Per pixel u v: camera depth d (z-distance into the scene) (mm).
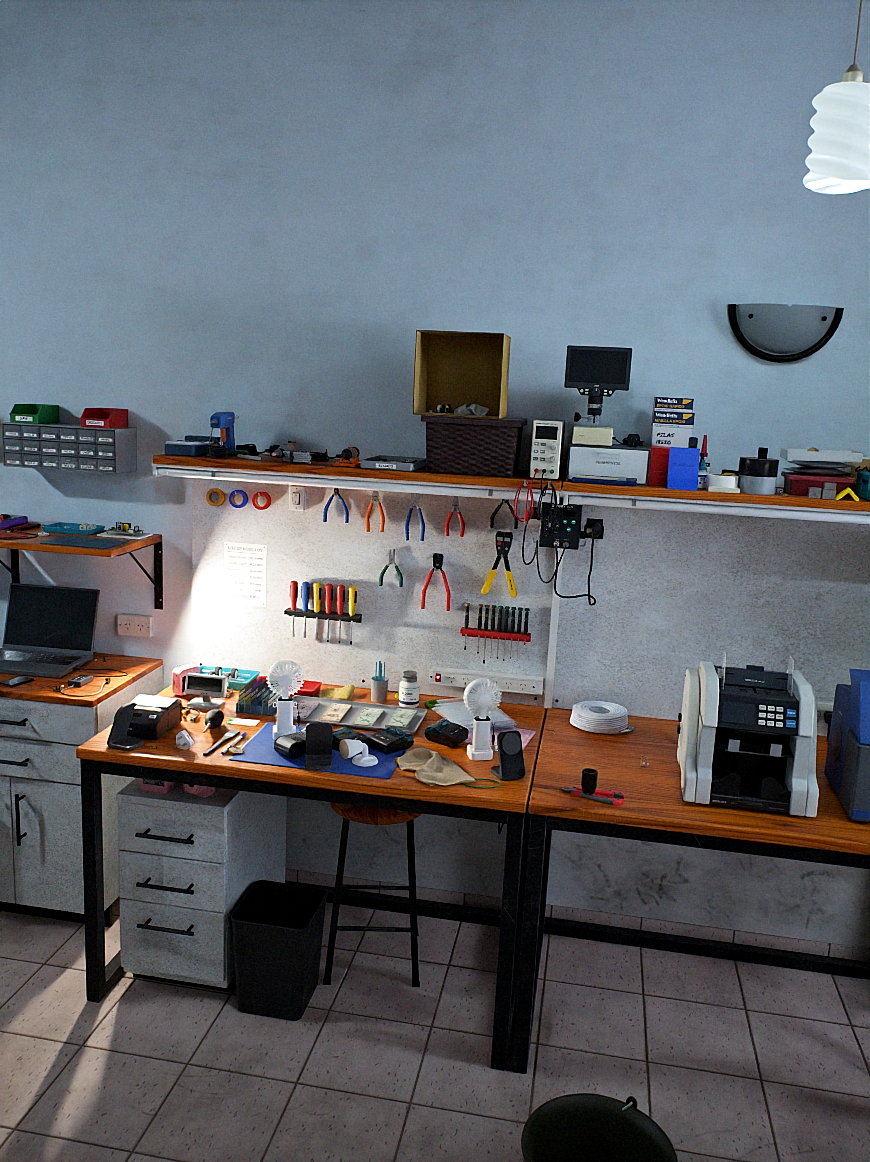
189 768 2516
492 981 2915
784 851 2288
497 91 2788
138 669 3186
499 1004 2498
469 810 2411
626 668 3018
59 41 2985
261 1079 2461
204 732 2658
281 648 3213
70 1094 2378
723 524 2884
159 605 3280
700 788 2382
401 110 2845
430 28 2788
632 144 2751
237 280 3027
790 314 2686
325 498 3088
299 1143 2261
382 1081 2475
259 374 3071
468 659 3104
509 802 2376
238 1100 2386
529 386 2928
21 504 3305
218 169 2972
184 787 2682
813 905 3075
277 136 2922
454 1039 2648
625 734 2877
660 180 2755
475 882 3269
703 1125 2380
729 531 2884
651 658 2998
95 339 3146
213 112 2942
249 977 2678
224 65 2911
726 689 2426
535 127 2788
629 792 2459
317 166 2918
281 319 3025
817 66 2631
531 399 2935
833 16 2602
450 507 3021
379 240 2926
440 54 2797
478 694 2613
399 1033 2661
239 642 3235
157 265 3063
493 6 2747
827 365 2769
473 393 2867
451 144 2838
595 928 3151
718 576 2915
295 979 2652
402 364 2984
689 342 2823
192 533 3192
